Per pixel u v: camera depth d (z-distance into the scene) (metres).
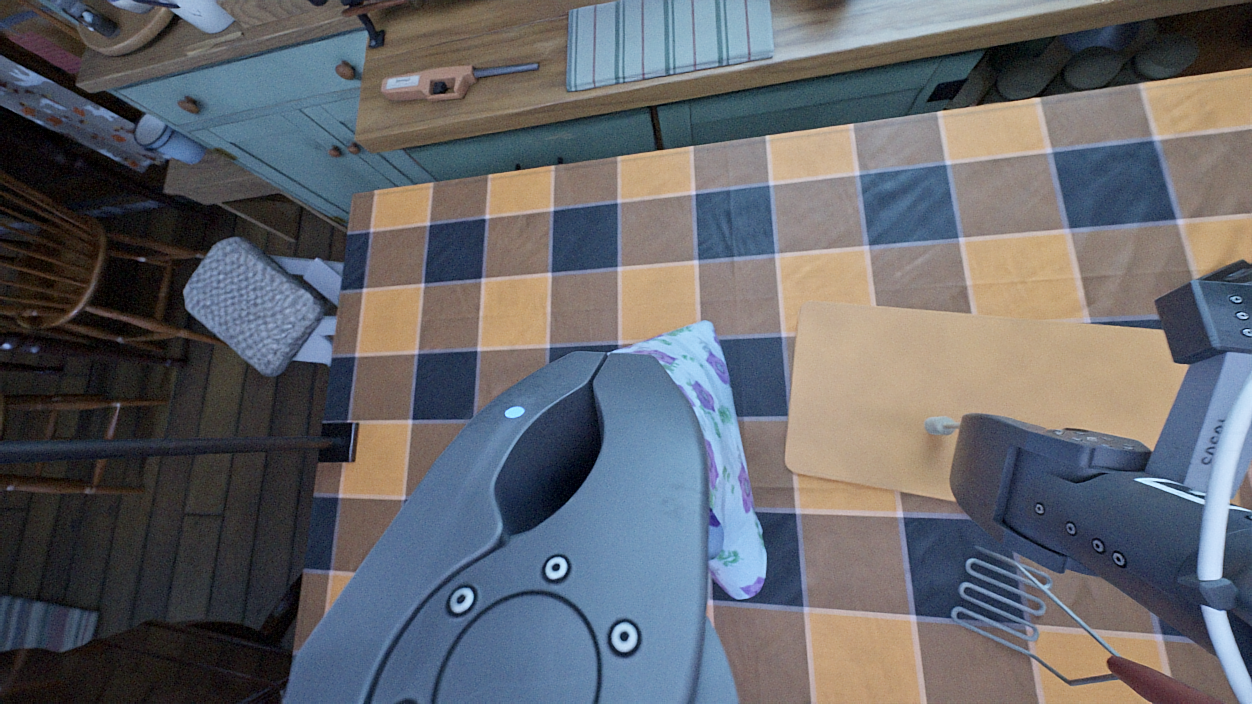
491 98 0.674
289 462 1.665
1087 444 0.256
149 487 1.787
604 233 0.623
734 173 0.598
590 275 0.615
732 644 0.489
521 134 0.757
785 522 0.501
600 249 0.620
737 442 0.433
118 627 1.688
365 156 1.254
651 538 0.076
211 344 1.865
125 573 1.731
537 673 0.061
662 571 0.071
